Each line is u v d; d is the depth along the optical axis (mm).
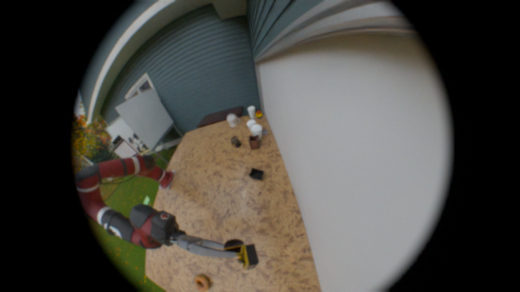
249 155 727
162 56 732
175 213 406
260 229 370
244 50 1187
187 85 1375
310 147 249
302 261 219
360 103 77
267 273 196
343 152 128
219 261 235
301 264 208
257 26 459
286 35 126
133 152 284
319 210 220
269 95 649
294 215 400
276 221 392
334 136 146
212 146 858
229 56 1220
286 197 478
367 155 80
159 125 1309
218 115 1571
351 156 110
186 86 1381
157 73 906
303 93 215
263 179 576
